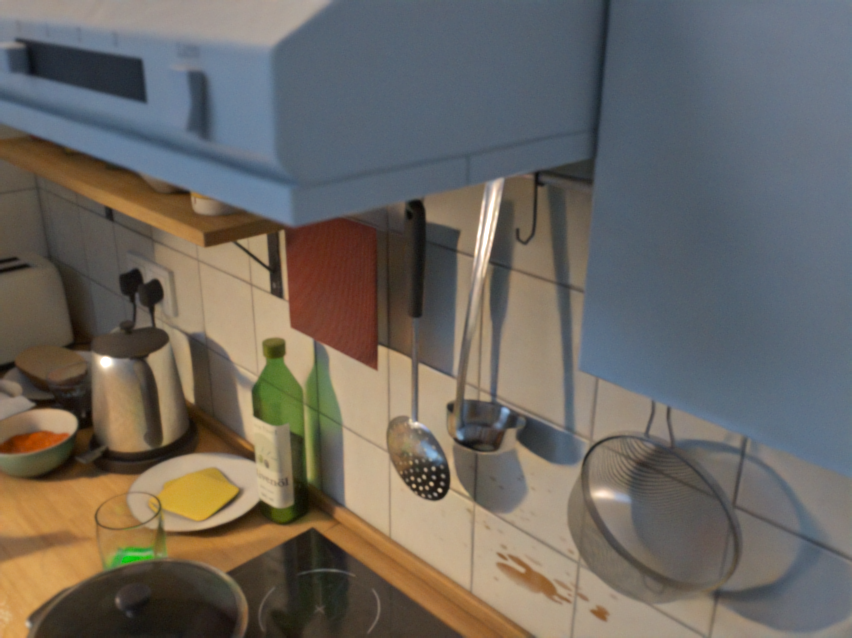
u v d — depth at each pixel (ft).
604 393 2.623
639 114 1.119
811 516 2.226
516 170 1.092
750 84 1.002
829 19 0.920
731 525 2.243
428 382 3.238
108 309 5.392
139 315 5.062
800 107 0.967
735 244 1.070
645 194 1.145
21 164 4.318
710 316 1.123
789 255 1.023
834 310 1.001
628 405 2.568
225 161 0.950
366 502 3.786
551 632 3.107
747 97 1.009
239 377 4.347
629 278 1.200
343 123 0.873
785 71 0.969
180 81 0.886
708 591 2.536
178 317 4.680
